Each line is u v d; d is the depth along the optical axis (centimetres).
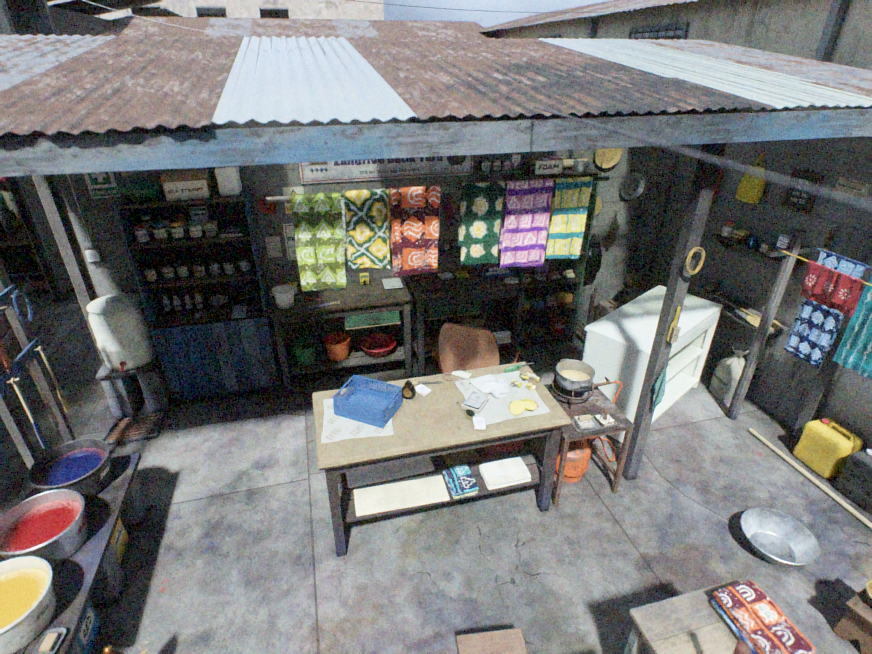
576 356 499.8
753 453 376.2
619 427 312.2
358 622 263.9
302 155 183.0
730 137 224.7
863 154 324.6
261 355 425.4
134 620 265.1
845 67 332.7
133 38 338.8
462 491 308.9
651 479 353.0
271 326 439.8
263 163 180.9
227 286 429.8
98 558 246.6
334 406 289.3
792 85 272.0
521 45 374.7
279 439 391.4
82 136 163.3
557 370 329.3
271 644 254.0
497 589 280.1
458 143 195.3
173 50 296.0
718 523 319.4
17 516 252.4
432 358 497.0
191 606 271.8
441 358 378.3
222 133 173.1
